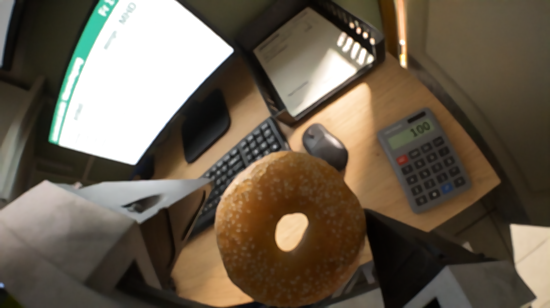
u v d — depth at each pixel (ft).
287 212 0.330
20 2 0.446
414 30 2.045
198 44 1.149
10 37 0.534
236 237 0.286
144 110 1.374
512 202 1.600
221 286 1.341
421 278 0.174
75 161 1.986
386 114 1.039
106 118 1.246
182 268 1.621
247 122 1.593
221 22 1.564
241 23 1.647
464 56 1.468
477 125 1.850
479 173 0.716
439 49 1.811
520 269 1.576
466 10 1.072
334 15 1.332
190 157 1.840
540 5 0.443
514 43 0.806
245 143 1.433
